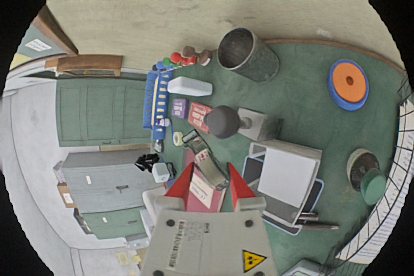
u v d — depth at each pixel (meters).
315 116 0.169
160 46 0.380
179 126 0.537
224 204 0.345
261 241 0.061
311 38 0.152
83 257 1.093
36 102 0.628
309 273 0.091
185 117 0.480
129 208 1.756
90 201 1.262
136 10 0.152
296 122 0.198
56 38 0.086
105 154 1.632
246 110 0.190
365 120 0.092
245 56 0.248
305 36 0.157
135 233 1.928
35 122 0.677
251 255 0.052
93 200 1.297
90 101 1.278
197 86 0.331
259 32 0.212
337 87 0.115
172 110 0.553
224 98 0.335
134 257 2.098
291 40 0.178
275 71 0.210
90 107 1.302
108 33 0.222
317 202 0.156
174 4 0.150
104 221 1.450
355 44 0.075
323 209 0.143
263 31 0.203
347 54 0.096
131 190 1.709
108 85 1.382
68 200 1.024
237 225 0.076
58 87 0.844
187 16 0.194
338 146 0.136
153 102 0.788
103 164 1.385
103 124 1.502
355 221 0.077
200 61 0.270
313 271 0.086
